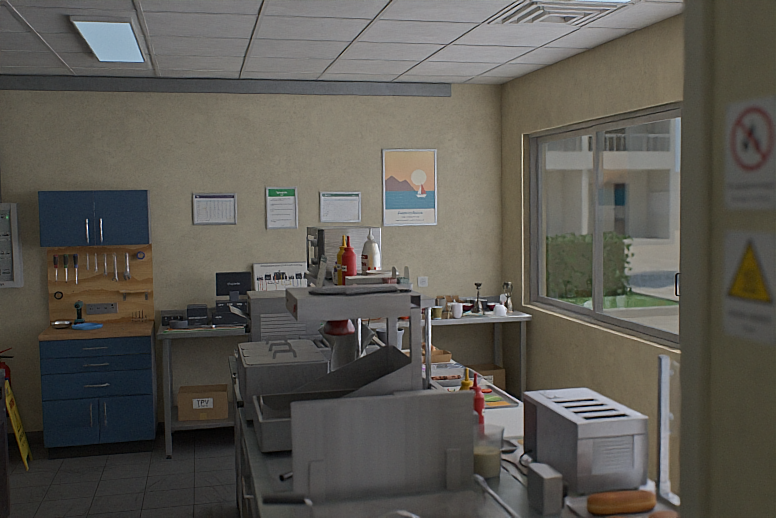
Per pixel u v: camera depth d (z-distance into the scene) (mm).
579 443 2456
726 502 1588
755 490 1503
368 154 6576
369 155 6579
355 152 6551
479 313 6364
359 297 2892
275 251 6456
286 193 6441
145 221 5928
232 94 6303
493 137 6808
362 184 6581
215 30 4522
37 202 6033
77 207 5816
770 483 1462
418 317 2947
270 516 2304
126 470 5492
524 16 4229
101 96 6087
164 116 6199
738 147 1514
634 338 4849
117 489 5126
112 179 6142
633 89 4748
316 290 2979
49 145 6026
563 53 5396
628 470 2501
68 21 4247
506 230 6775
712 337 1616
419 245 6722
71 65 5571
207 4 3932
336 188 6535
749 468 1518
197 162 6276
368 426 2432
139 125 6162
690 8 1617
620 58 4882
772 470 1456
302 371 3303
